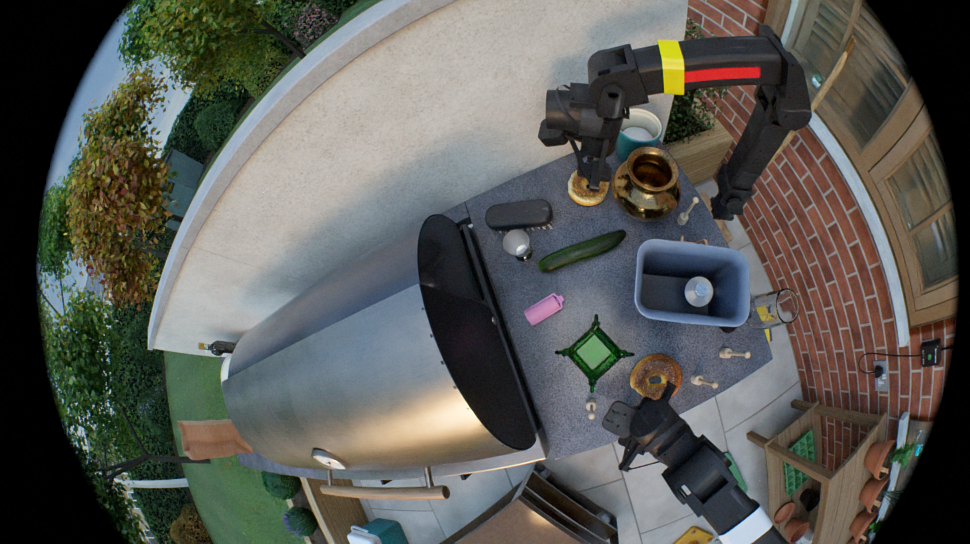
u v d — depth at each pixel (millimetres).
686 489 987
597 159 434
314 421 373
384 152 478
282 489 1129
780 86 156
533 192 659
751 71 165
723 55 169
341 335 358
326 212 560
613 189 528
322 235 625
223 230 437
